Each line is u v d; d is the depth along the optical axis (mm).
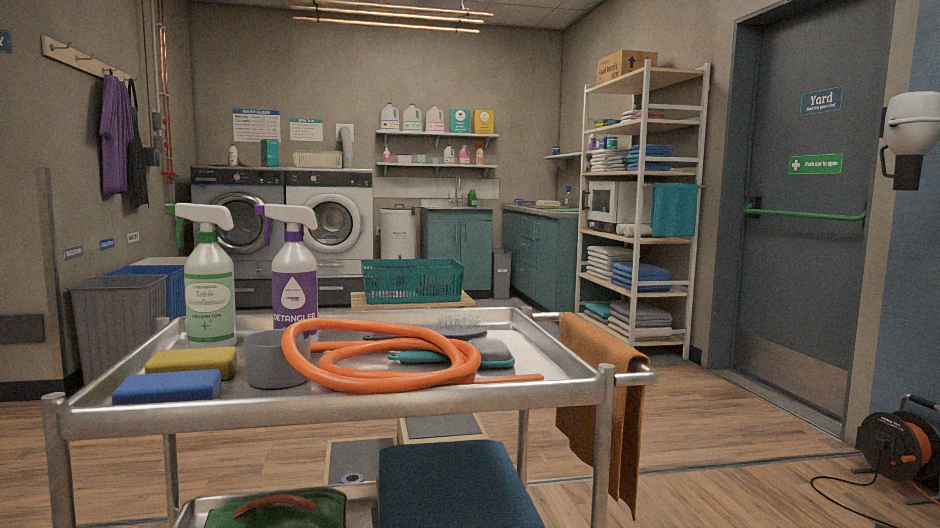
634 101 4244
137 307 2873
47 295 2753
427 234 5207
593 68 5045
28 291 2735
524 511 818
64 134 2861
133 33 3776
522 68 5726
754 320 3276
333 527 922
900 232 2227
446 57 5556
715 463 2272
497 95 5712
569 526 1839
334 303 4927
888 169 2274
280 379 723
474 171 5773
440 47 5531
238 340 944
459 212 5230
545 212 4523
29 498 1949
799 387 2949
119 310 2857
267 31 5196
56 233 2773
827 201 2763
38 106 2635
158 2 4156
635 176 4312
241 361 835
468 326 978
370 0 4947
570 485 2089
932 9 2098
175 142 4629
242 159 5306
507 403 673
